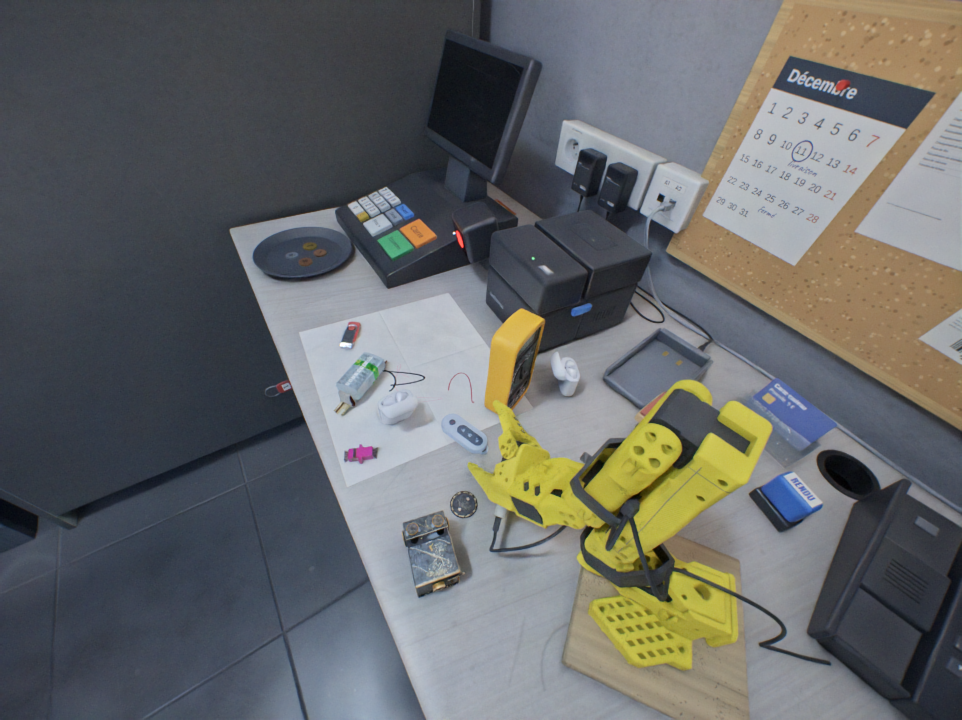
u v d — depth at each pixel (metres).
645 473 0.210
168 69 0.604
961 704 0.309
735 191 0.549
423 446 0.472
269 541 1.074
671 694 0.318
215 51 0.619
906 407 0.489
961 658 0.324
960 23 0.348
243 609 0.964
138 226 0.710
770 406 0.526
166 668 0.878
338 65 0.719
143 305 0.799
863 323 0.484
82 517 1.082
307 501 1.157
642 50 0.599
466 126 0.687
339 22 0.680
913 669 0.332
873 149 0.421
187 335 0.889
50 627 0.913
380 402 0.463
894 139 0.406
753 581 0.394
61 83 0.556
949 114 0.371
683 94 0.573
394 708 0.859
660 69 0.587
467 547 0.397
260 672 0.885
